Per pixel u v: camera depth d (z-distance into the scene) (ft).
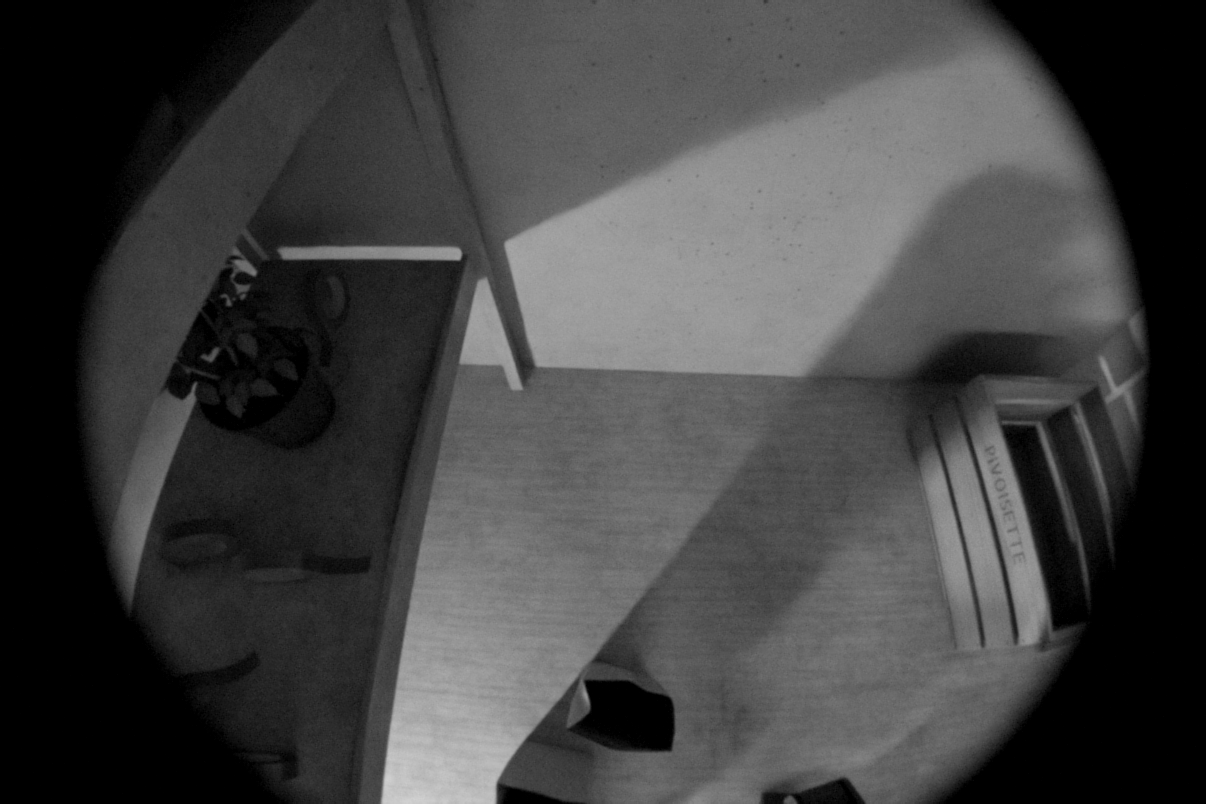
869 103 1.828
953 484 3.017
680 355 3.629
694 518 3.273
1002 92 1.685
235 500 1.904
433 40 1.679
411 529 1.809
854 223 2.411
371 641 1.664
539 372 3.830
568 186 2.295
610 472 3.426
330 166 2.190
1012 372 3.649
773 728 2.639
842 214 2.365
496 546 3.160
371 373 2.228
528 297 3.070
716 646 2.875
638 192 2.313
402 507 1.773
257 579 1.632
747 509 3.308
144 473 1.913
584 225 2.514
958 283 2.757
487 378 3.795
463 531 3.204
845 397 3.757
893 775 2.467
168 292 0.709
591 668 2.255
